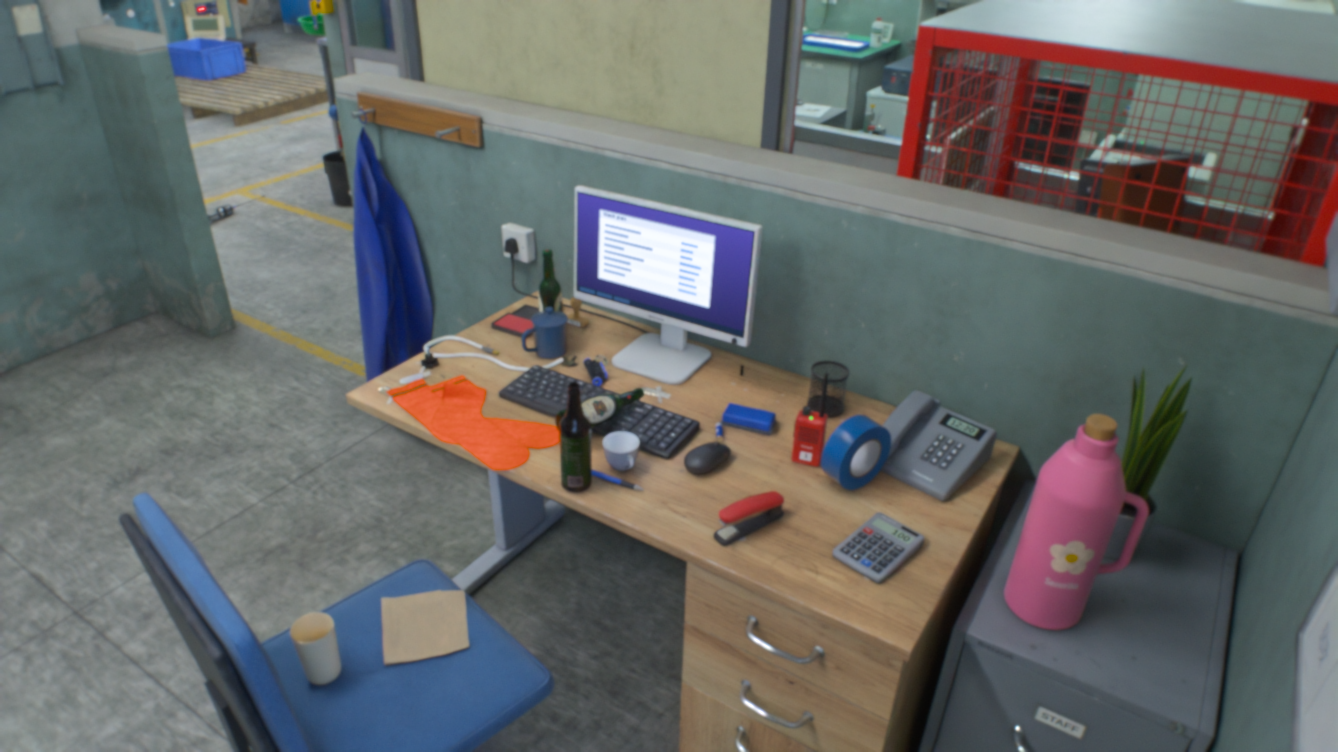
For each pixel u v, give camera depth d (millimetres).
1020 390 1773
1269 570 1374
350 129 2573
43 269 3384
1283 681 1069
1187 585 1573
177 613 1250
